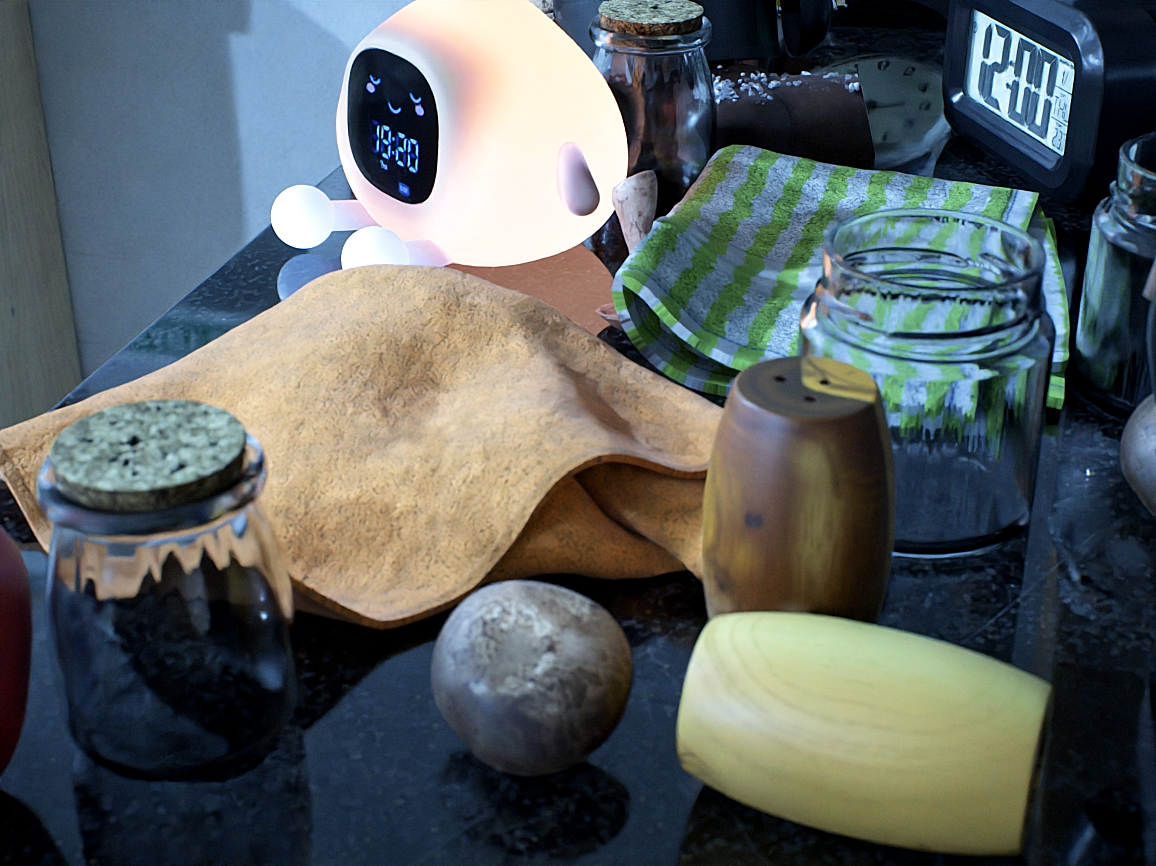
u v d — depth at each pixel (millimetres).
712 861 399
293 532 507
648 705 450
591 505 500
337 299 585
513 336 561
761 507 423
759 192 716
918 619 484
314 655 469
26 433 542
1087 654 469
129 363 626
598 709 416
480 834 407
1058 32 737
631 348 636
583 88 677
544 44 674
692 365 609
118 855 401
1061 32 735
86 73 1965
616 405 544
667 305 597
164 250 2042
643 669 464
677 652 470
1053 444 572
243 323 656
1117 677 460
